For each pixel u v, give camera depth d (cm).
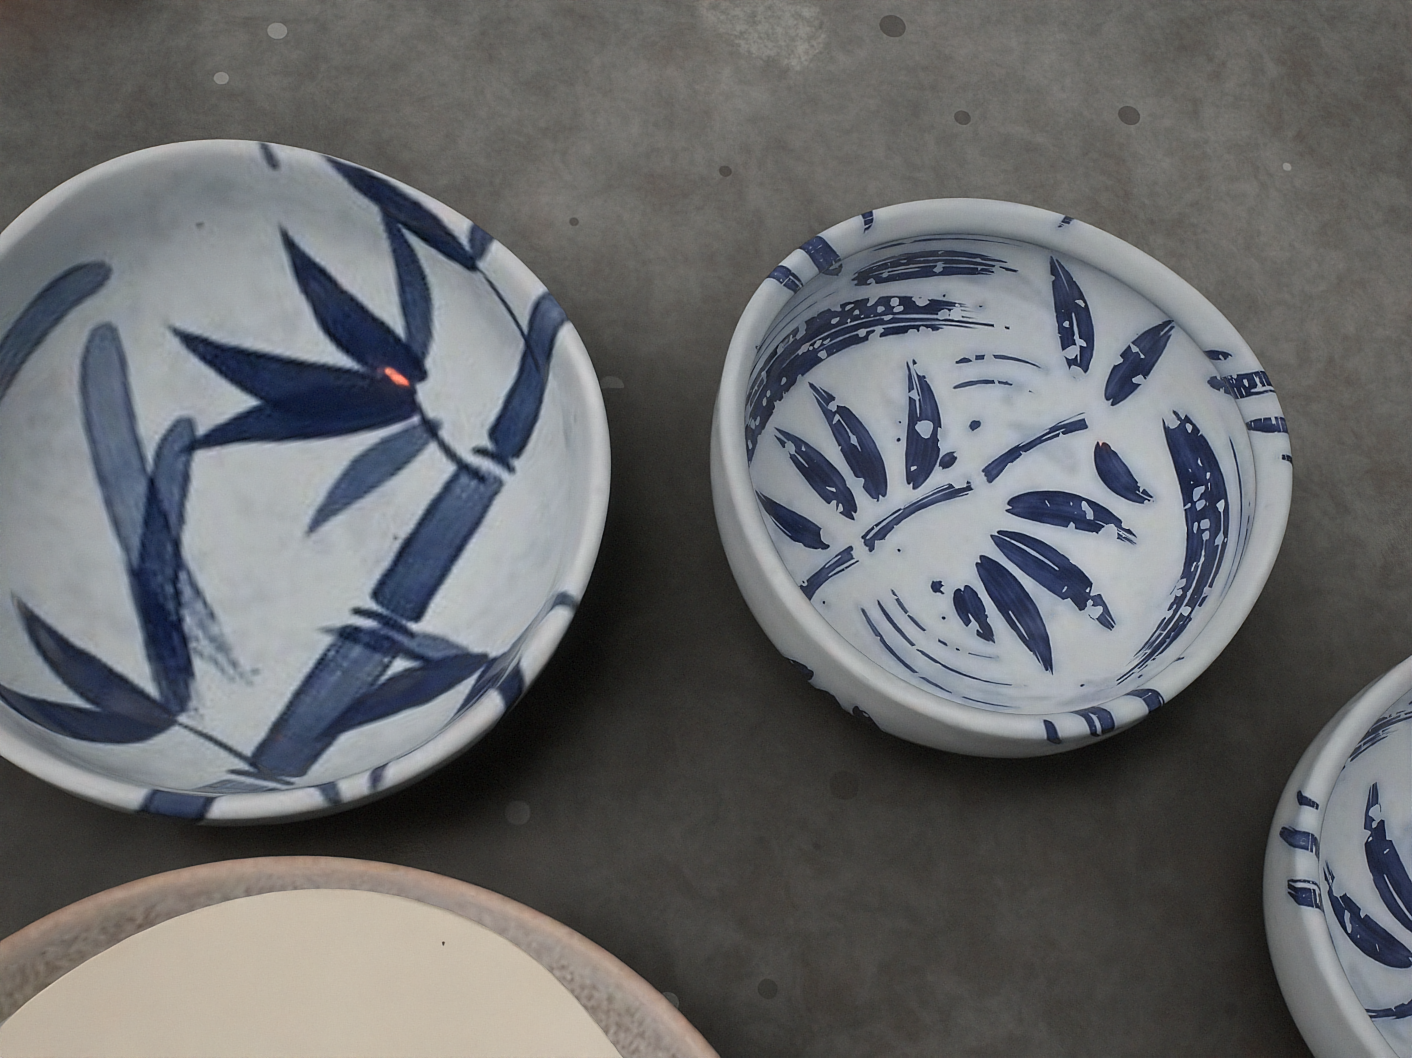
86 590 41.2
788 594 38.5
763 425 43.3
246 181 41.9
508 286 41.6
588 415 40.2
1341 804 42.6
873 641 42.9
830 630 38.4
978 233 43.0
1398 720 42.7
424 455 43.5
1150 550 44.2
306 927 35.1
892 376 45.2
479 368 43.3
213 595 41.8
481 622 41.6
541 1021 35.3
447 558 42.6
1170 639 42.3
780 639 39.8
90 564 41.5
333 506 42.9
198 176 41.6
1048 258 43.7
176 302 43.2
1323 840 42.2
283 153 41.4
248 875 34.9
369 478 43.3
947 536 44.9
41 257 40.6
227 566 42.1
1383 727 42.6
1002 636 43.8
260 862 34.9
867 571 44.0
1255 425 42.0
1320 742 39.9
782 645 40.0
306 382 43.8
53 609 40.7
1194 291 42.6
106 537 41.8
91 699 39.8
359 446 43.5
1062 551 44.8
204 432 43.1
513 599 41.4
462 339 43.3
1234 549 42.2
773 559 38.7
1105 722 38.5
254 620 41.7
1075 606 44.1
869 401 45.1
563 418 41.4
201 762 39.4
